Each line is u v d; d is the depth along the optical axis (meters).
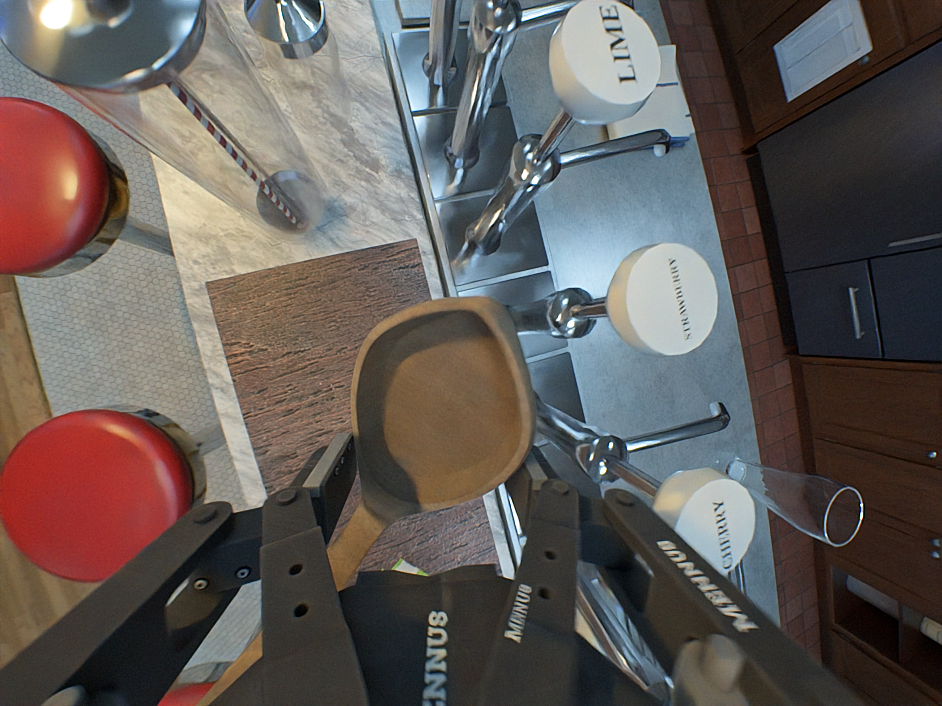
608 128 0.428
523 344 0.376
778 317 1.647
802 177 1.323
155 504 0.525
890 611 1.414
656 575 0.065
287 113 0.344
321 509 0.089
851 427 1.378
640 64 0.120
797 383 1.646
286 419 0.344
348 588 0.058
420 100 0.352
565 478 0.387
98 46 0.109
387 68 0.384
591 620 0.291
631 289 0.121
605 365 0.442
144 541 0.521
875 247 1.144
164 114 0.320
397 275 0.367
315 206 0.336
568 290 0.204
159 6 0.113
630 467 0.185
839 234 1.247
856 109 1.087
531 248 0.378
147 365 1.094
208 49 0.327
